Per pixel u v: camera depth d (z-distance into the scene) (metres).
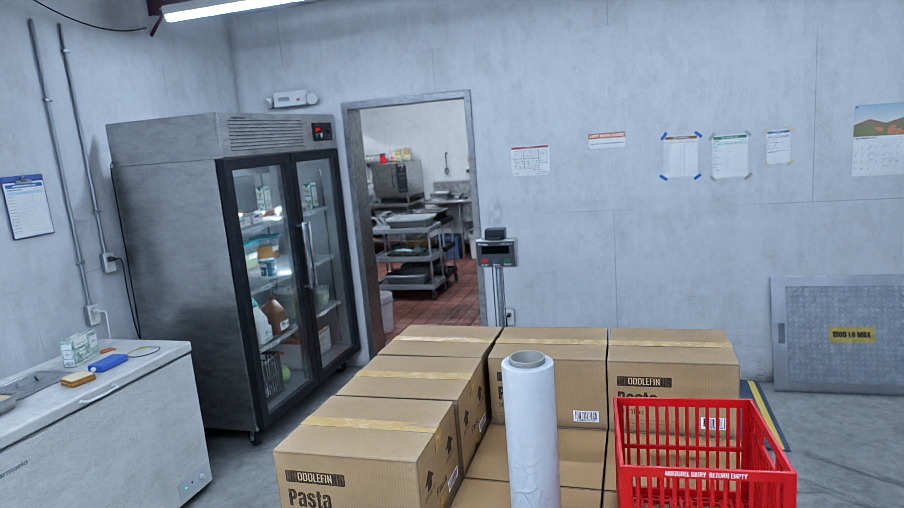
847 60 3.590
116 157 3.521
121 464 2.758
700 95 3.852
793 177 3.797
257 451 3.709
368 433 1.542
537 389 1.346
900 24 3.481
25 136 3.112
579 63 4.019
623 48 3.924
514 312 4.507
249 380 3.590
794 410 3.660
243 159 3.491
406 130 9.350
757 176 3.854
